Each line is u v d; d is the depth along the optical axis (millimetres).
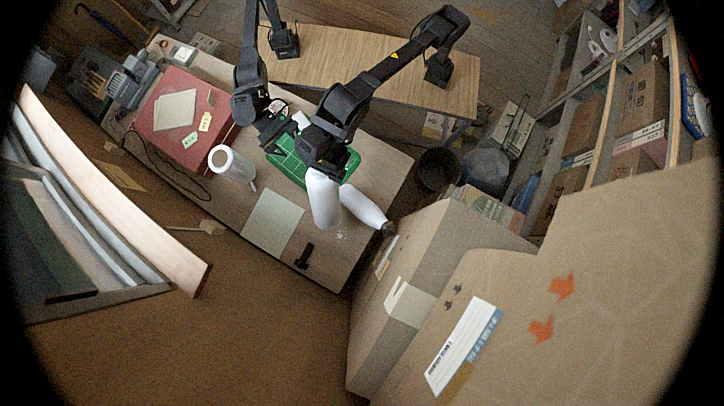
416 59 1315
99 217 468
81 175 494
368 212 1000
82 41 1540
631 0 1015
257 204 1157
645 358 65
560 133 1426
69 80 1195
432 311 410
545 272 166
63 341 179
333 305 993
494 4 2106
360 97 588
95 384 171
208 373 316
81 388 152
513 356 149
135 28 2016
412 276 430
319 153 617
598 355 89
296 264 1122
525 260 252
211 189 1167
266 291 757
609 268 111
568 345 111
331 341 671
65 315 208
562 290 139
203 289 539
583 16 1589
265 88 730
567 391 93
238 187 1168
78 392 146
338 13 2085
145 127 1042
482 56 2049
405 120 1996
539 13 2106
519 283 239
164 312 377
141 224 484
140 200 755
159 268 476
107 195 489
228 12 2092
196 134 1024
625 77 1016
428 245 434
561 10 1961
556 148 1418
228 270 731
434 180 1953
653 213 95
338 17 2081
